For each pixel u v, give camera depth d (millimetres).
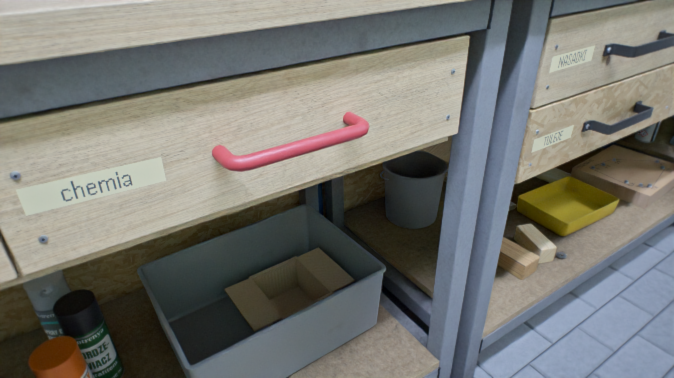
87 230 391
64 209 373
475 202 714
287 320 774
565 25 649
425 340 954
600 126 796
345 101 487
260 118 439
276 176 478
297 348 834
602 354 1084
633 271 1337
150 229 424
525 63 634
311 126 476
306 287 1027
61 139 350
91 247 400
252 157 405
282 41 418
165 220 428
